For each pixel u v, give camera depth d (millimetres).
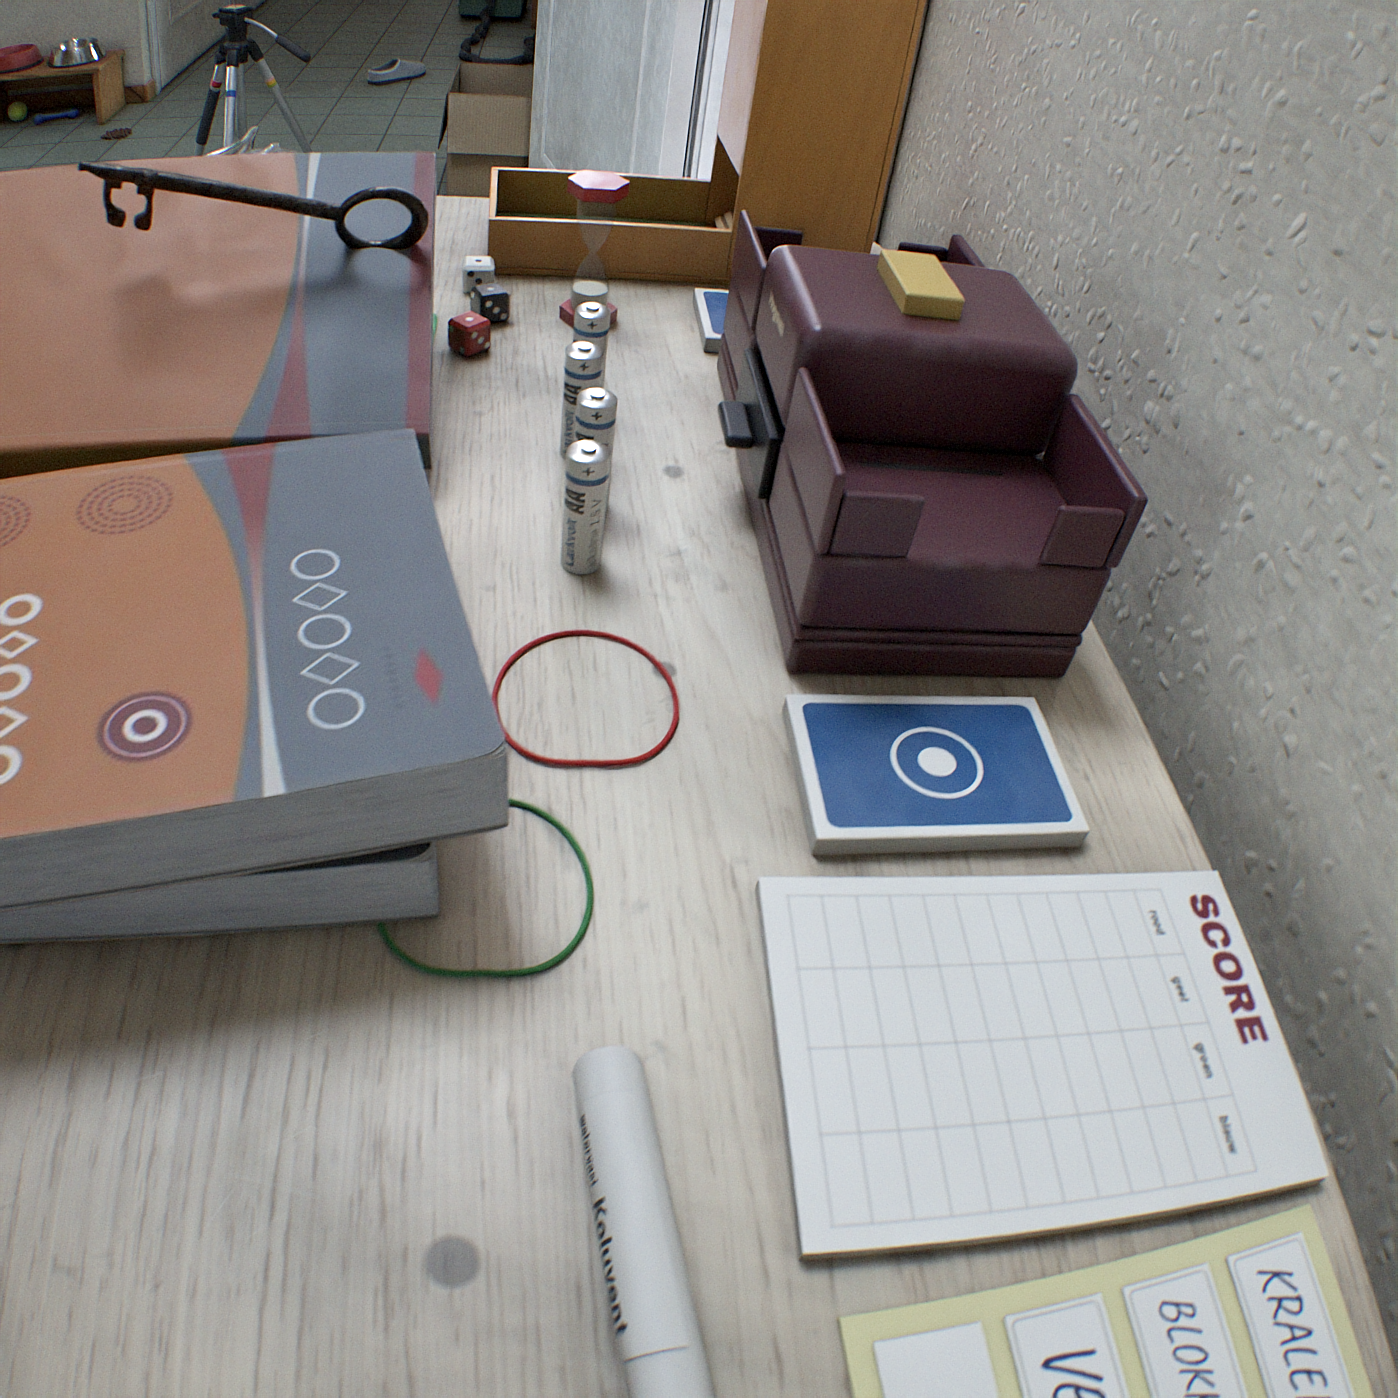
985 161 558
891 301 370
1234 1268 226
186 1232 208
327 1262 210
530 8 4327
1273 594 333
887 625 351
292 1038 248
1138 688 418
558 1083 250
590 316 430
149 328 387
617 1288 204
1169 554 396
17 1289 188
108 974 250
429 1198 225
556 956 274
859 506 315
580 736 332
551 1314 210
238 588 275
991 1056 263
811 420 333
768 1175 240
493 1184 230
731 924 290
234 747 235
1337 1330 213
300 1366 192
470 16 4107
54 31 2750
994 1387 204
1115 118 419
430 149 2775
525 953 275
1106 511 327
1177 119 373
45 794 217
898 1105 250
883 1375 205
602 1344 206
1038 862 318
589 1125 230
